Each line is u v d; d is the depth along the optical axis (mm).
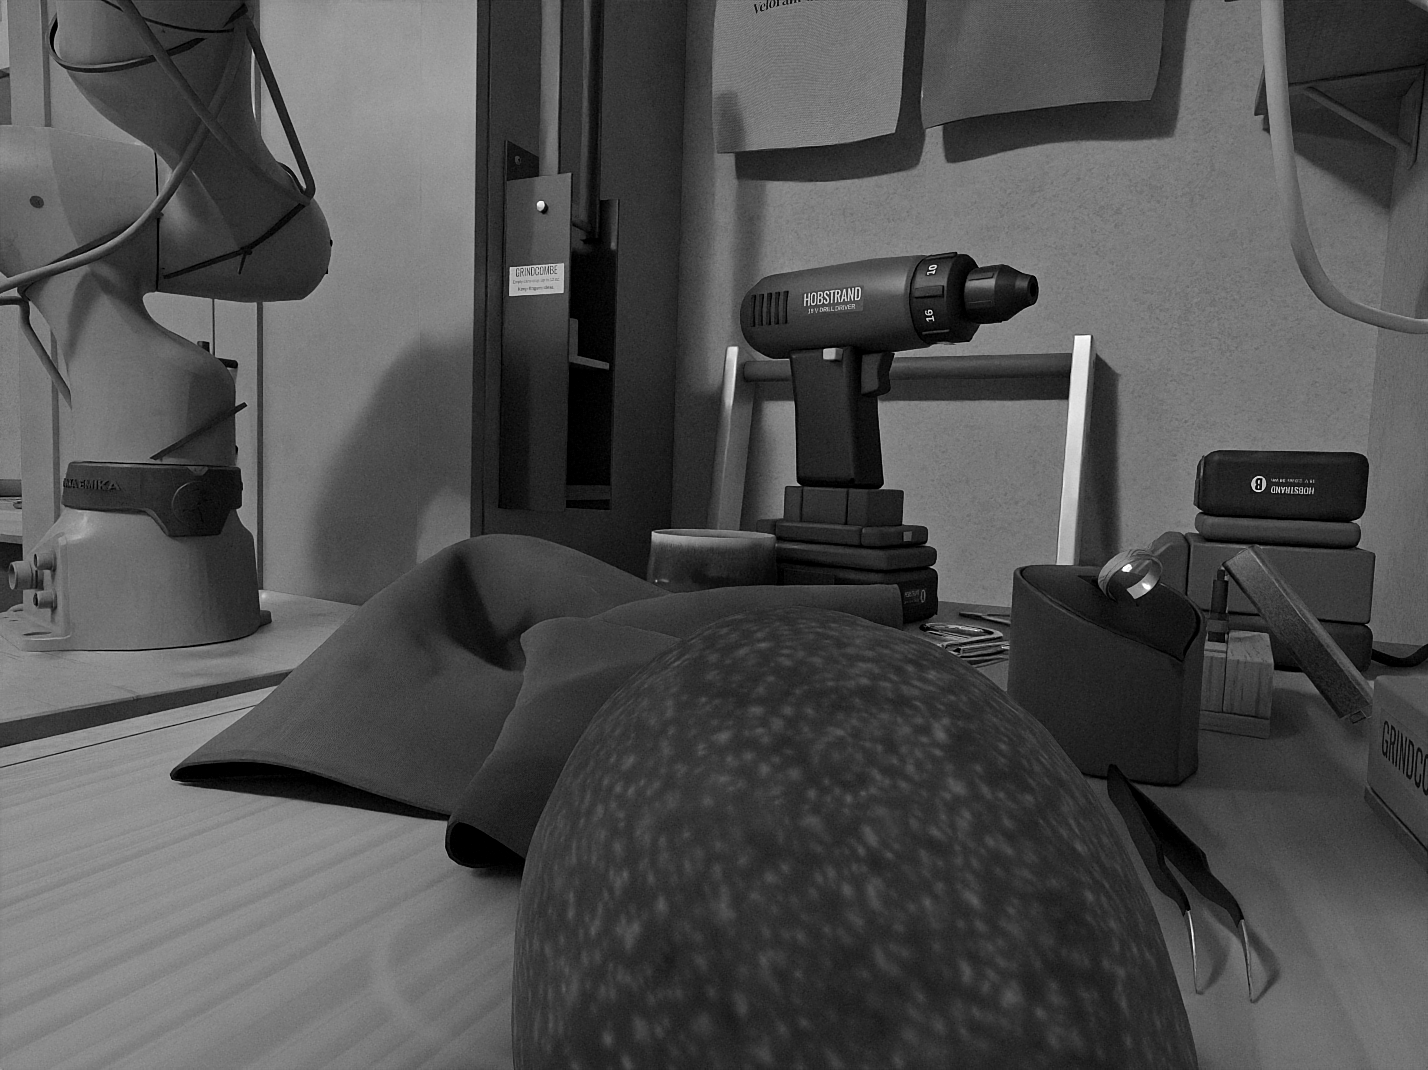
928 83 1069
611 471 991
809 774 86
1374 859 243
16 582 729
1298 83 883
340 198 982
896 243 1149
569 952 86
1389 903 217
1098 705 297
